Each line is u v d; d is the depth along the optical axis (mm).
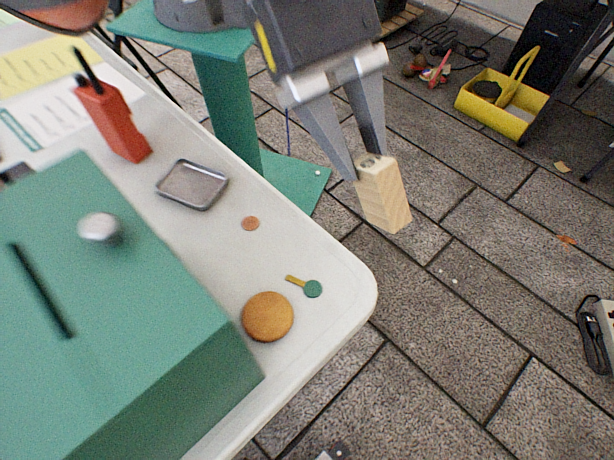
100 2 430
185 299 210
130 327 201
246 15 226
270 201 498
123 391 183
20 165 473
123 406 179
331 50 212
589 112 1711
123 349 194
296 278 431
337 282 430
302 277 434
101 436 181
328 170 1502
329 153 252
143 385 184
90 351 194
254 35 231
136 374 187
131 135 501
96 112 464
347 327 400
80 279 218
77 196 253
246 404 358
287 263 445
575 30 1524
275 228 473
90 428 174
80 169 267
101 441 185
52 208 247
